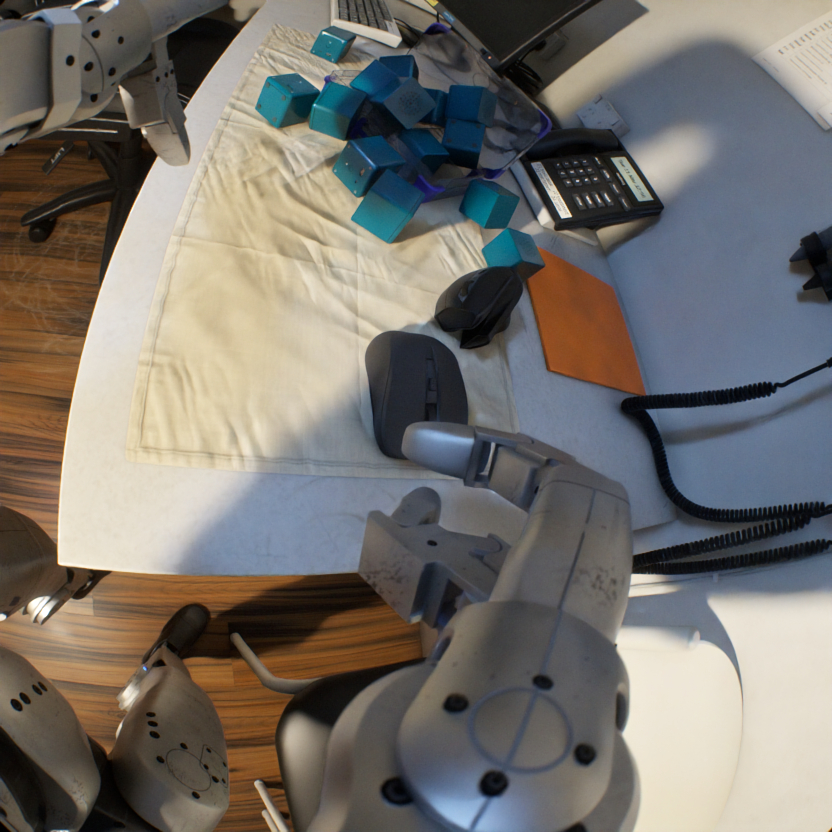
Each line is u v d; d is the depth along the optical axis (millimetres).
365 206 334
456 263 412
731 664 352
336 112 336
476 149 399
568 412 431
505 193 415
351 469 279
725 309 466
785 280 381
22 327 681
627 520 115
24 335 682
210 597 778
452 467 187
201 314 254
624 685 69
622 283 626
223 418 243
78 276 798
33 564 233
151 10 95
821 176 302
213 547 216
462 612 87
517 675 61
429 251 396
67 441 184
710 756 319
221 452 236
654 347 570
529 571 101
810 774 195
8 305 663
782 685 302
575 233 584
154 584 720
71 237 802
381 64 351
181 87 491
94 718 518
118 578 679
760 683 331
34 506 612
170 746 193
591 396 467
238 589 818
